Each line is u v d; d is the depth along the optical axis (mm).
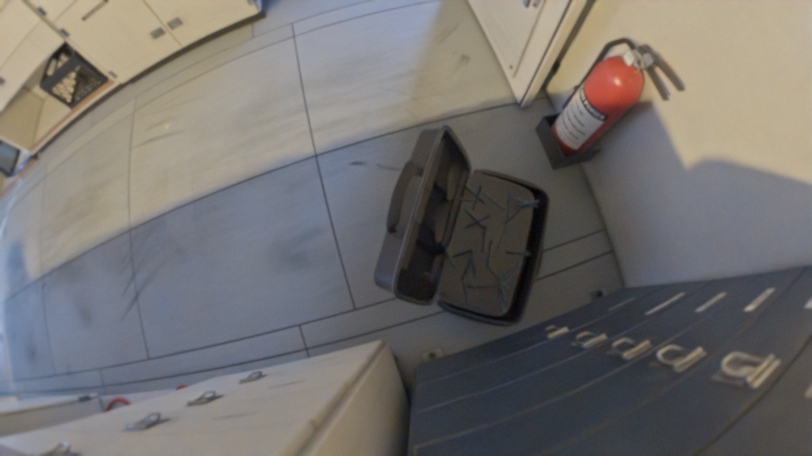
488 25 1067
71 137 1112
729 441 134
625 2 570
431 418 435
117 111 1125
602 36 708
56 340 912
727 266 532
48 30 558
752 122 382
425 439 365
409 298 742
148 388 900
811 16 165
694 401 208
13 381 834
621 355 402
